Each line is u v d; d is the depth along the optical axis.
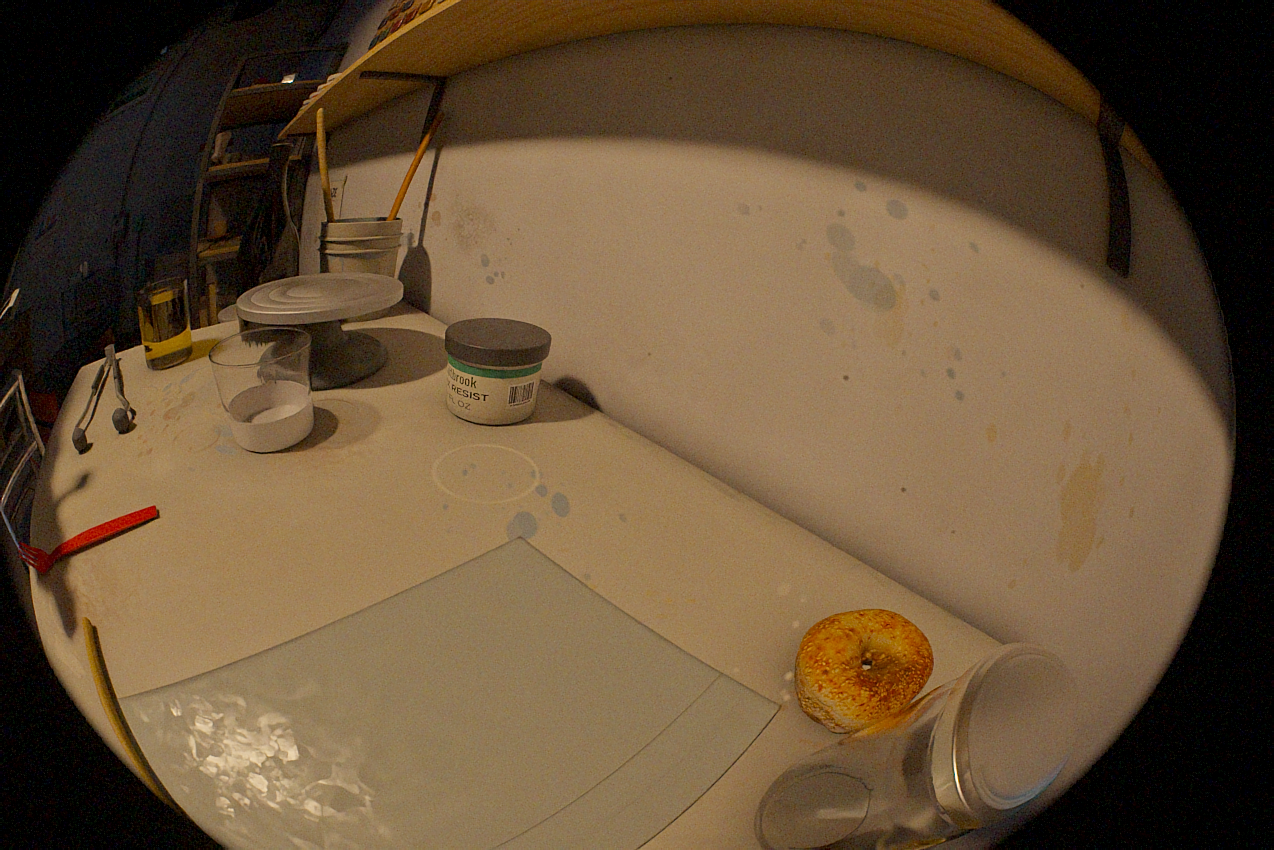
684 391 0.383
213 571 0.178
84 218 0.883
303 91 0.901
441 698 0.162
